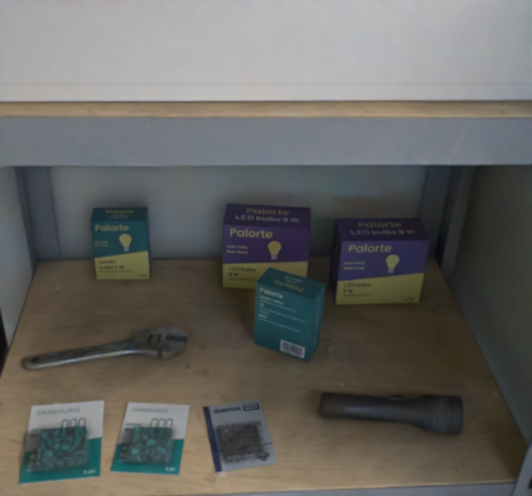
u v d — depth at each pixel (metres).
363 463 0.818
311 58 0.549
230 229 1.035
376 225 1.042
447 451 0.836
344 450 0.833
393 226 1.042
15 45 0.524
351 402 0.857
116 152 0.550
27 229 1.074
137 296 1.065
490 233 1.050
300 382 0.924
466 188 1.143
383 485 0.793
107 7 0.515
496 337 1.033
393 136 0.559
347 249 1.011
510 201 0.980
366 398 0.860
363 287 1.050
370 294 1.058
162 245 1.159
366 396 0.864
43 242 1.120
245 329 1.009
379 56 0.553
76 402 0.882
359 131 0.555
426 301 1.078
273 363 0.952
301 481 0.794
